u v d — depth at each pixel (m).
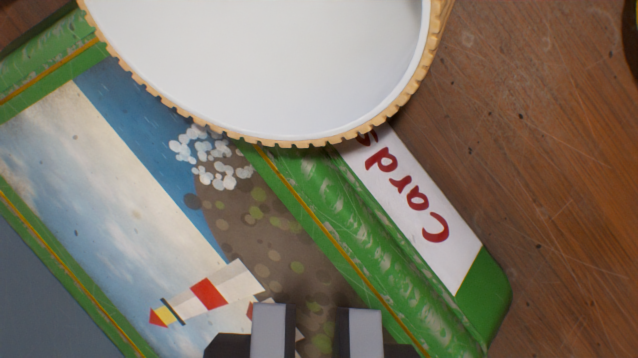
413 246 0.565
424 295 0.556
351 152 0.559
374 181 0.562
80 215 0.591
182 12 0.479
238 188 0.555
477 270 0.584
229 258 0.574
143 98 0.549
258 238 0.564
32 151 0.583
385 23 0.480
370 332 0.267
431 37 0.420
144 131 0.557
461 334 0.563
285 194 0.549
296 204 0.549
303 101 0.465
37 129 0.576
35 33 0.590
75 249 0.602
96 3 0.458
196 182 0.561
